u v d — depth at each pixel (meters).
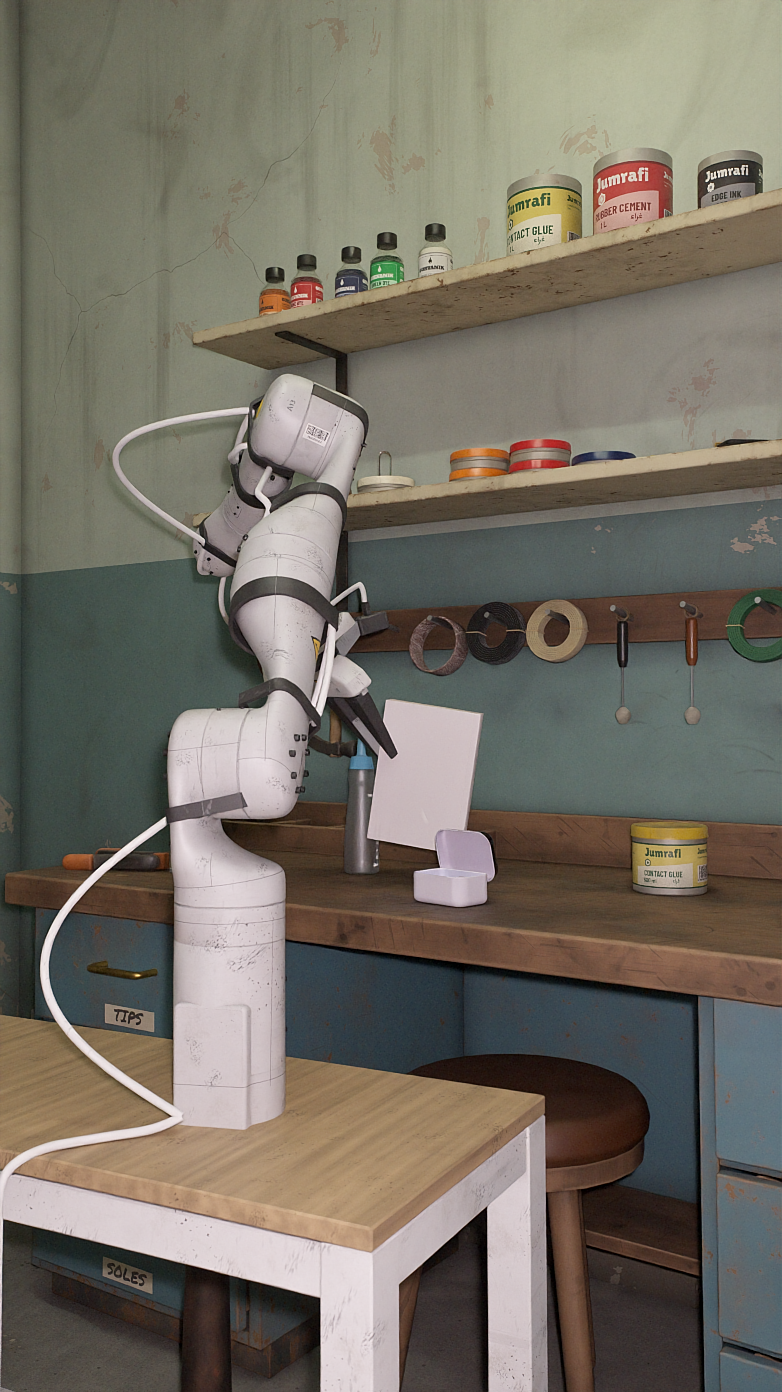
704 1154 1.262
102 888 1.714
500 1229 1.047
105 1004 1.736
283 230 2.284
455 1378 1.619
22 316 2.701
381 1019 1.815
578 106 1.946
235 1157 0.925
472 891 1.494
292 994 1.651
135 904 1.676
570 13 1.957
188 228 2.422
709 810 1.805
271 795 0.998
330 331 2.057
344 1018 1.742
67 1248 1.772
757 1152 1.213
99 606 2.550
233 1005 0.993
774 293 1.765
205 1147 0.947
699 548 1.821
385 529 2.143
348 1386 0.804
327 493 1.196
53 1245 1.788
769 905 1.506
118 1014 1.720
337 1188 0.865
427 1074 1.553
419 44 2.119
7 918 2.650
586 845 1.896
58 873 1.822
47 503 2.646
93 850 2.548
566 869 1.845
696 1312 1.795
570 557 1.940
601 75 1.925
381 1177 0.885
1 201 2.670
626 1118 1.411
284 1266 0.831
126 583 2.506
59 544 2.623
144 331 2.487
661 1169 1.804
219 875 0.997
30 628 2.671
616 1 1.913
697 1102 1.774
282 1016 1.028
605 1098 1.457
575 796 1.928
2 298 2.666
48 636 2.638
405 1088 1.090
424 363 2.102
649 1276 1.848
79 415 2.593
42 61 2.673
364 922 1.459
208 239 2.391
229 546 1.513
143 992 1.696
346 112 2.206
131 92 2.517
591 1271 1.901
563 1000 1.897
